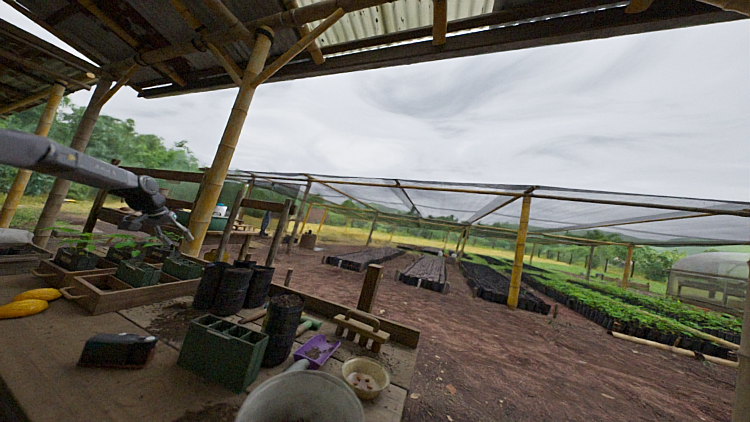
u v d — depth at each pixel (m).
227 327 0.482
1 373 0.375
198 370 0.438
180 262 0.829
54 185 2.197
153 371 0.429
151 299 0.686
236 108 1.394
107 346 0.420
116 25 1.899
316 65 1.792
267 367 0.490
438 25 1.295
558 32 1.182
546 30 1.206
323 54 1.728
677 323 2.688
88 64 2.150
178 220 1.732
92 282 0.694
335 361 0.547
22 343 0.447
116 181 0.395
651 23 1.085
